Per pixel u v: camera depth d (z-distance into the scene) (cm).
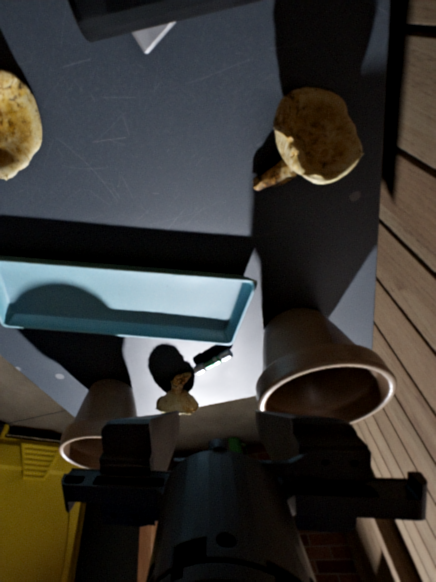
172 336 35.5
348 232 27.5
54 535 215.8
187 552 10.1
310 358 26.3
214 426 254.5
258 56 19.6
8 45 19.9
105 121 22.6
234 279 29.2
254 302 33.7
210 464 13.6
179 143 23.3
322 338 28.4
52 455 249.1
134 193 26.1
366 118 21.6
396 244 39.8
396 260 41.0
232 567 8.7
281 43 19.2
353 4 17.8
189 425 255.5
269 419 19.9
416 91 28.3
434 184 29.5
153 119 22.3
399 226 37.8
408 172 32.9
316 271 30.6
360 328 35.6
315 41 19.0
